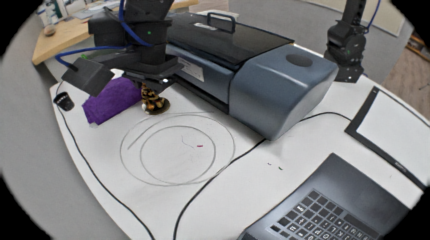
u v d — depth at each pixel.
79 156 0.330
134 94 0.411
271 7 1.675
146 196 0.280
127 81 0.424
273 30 1.931
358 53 0.370
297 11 1.510
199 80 0.364
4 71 0.206
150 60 0.289
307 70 0.261
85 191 0.276
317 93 0.294
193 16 0.454
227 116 0.391
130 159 0.329
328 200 0.248
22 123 0.217
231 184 0.295
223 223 0.248
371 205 0.224
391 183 0.257
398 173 0.269
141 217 0.253
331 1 1.143
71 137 0.362
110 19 0.206
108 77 0.220
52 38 0.542
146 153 0.338
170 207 0.268
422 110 1.304
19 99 0.245
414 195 0.221
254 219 0.251
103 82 0.217
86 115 0.391
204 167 0.318
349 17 0.299
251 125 0.340
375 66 1.331
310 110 0.366
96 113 0.388
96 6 0.898
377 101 0.402
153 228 0.240
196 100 0.424
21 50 0.348
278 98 0.253
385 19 0.895
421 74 1.819
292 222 0.230
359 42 0.334
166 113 0.397
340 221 0.216
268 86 0.262
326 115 0.385
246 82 0.278
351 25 0.309
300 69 0.263
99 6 0.861
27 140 0.205
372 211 0.215
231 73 0.289
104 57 0.229
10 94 0.211
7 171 0.110
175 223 0.248
